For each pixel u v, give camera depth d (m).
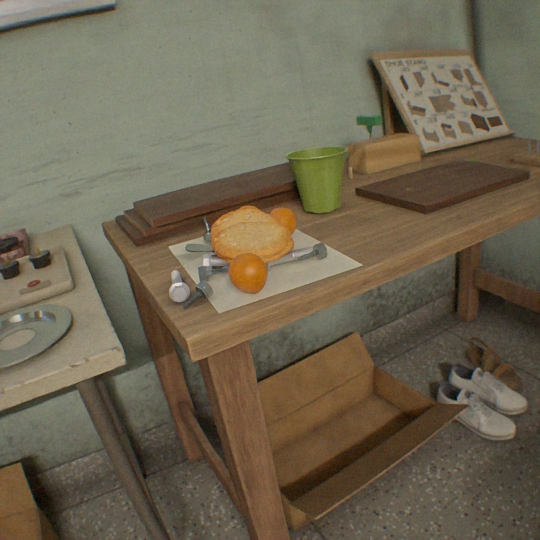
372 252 0.657
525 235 1.560
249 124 1.168
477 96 1.346
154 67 1.003
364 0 1.205
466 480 1.083
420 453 1.201
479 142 1.300
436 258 0.674
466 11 1.402
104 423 0.537
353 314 1.566
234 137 1.160
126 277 1.137
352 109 1.306
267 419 1.251
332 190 0.832
